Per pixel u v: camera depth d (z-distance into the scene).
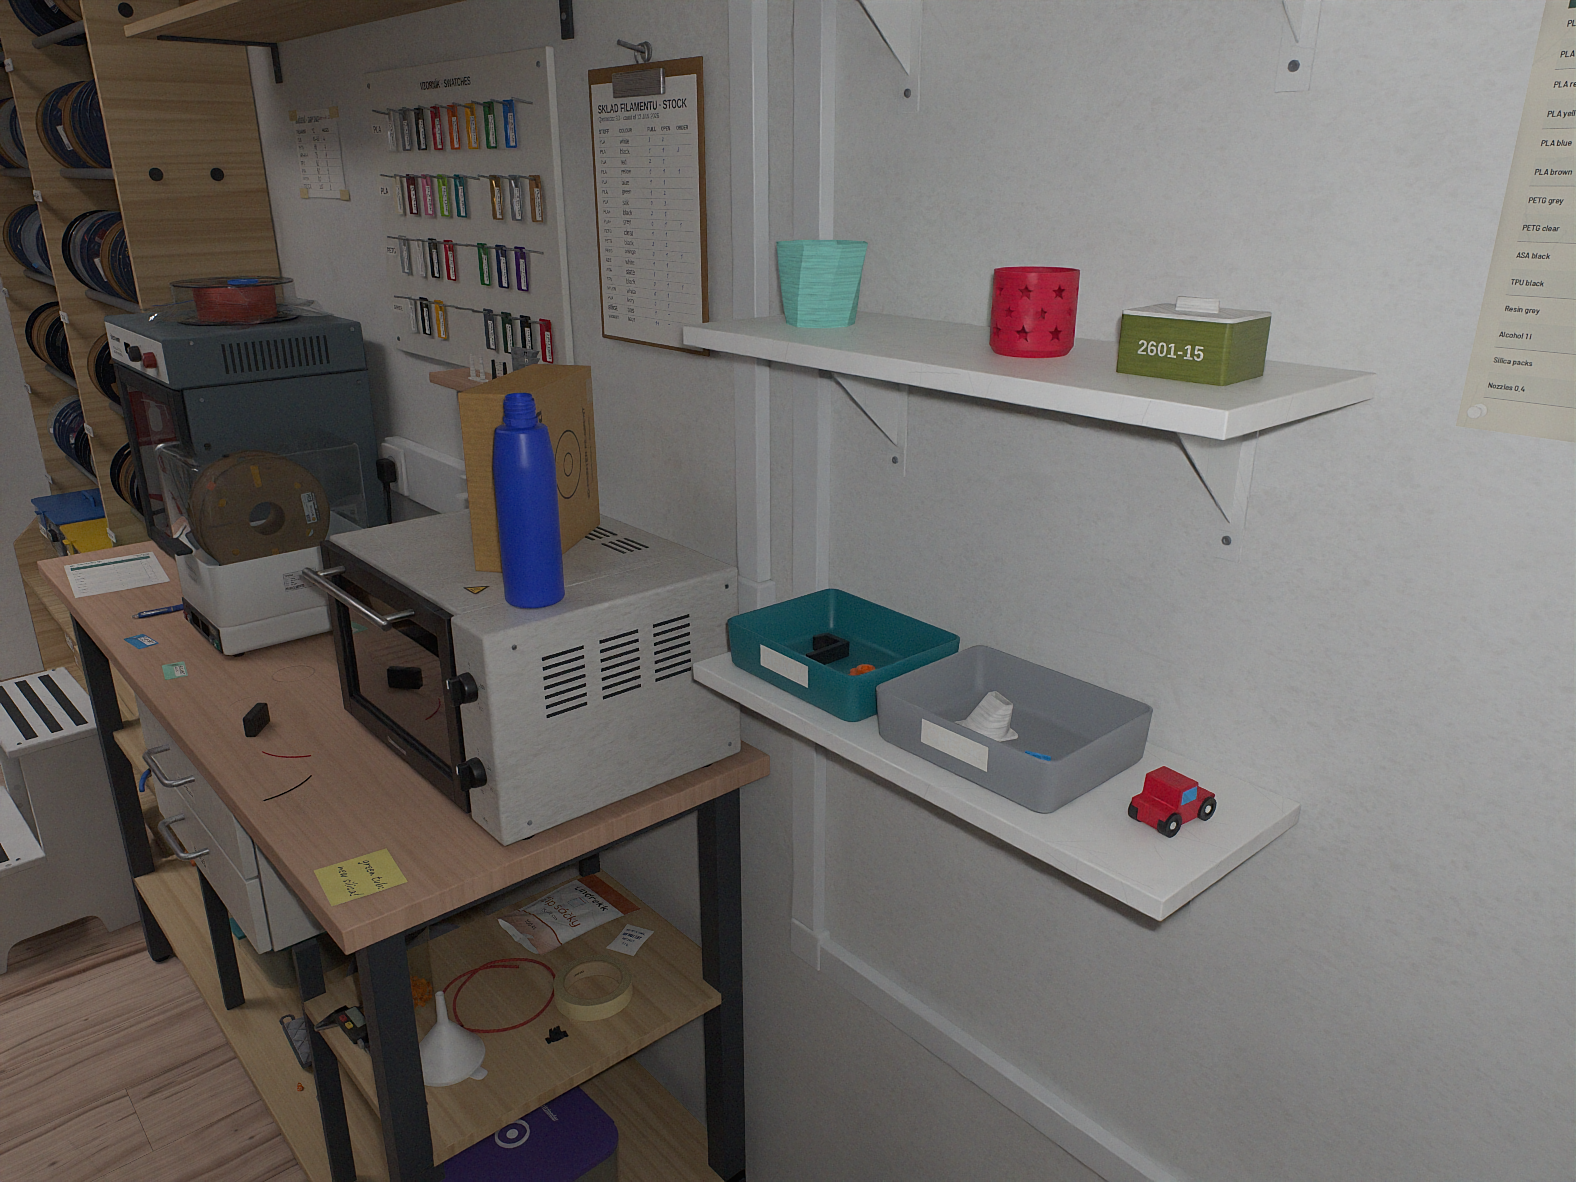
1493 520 0.766
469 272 1.748
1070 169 0.945
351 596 1.299
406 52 1.767
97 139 2.335
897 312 1.125
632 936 1.659
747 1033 1.663
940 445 1.122
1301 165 0.807
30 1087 2.145
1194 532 0.935
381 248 2.000
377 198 1.966
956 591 1.150
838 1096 1.521
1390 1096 0.919
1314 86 0.789
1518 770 0.790
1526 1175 0.851
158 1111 2.088
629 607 1.252
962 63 1.002
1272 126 0.816
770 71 1.182
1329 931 0.926
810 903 1.433
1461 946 0.848
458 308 1.747
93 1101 2.112
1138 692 1.012
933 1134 1.383
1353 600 0.849
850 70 1.100
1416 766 0.842
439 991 1.412
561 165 1.514
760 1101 1.680
